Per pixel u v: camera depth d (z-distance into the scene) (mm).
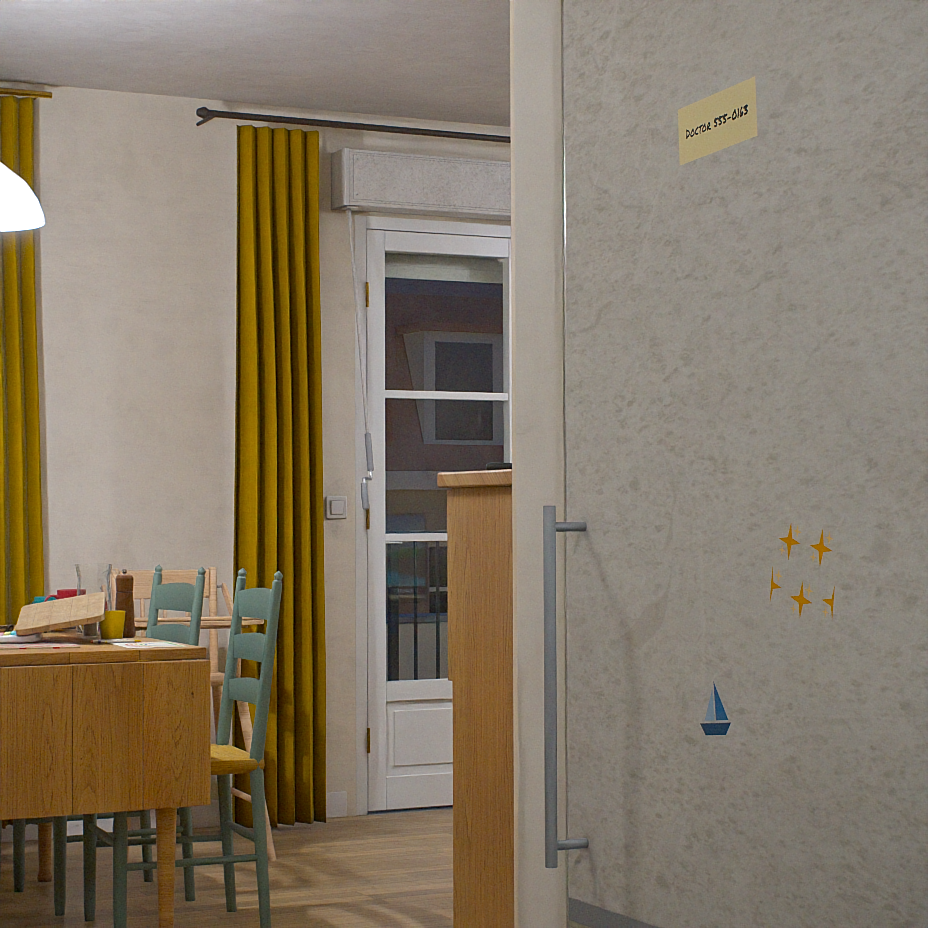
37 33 6119
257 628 6917
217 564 7063
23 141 6632
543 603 2055
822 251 1606
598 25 1926
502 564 3745
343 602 7268
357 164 7194
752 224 1693
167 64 6544
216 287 7089
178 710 4876
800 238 1632
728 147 1726
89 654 4813
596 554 1920
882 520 1535
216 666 6676
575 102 1964
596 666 1918
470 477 3826
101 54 6399
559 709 2023
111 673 4806
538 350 2069
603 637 1907
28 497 6624
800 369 1631
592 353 1930
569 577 1966
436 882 5933
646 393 1842
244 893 5772
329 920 5380
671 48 1809
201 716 4901
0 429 6543
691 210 1777
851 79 1574
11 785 4694
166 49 6335
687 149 1783
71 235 6866
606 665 1902
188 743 4885
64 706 4754
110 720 4801
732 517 1716
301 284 6994
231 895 5499
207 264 7076
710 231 1750
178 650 4911
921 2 1500
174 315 7018
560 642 2022
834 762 1586
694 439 1770
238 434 6929
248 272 6920
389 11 5870
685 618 1780
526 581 2088
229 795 5505
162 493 6982
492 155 7582
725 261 1729
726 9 1731
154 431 6975
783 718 1647
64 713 4753
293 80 6792
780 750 1651
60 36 6158
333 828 6971
